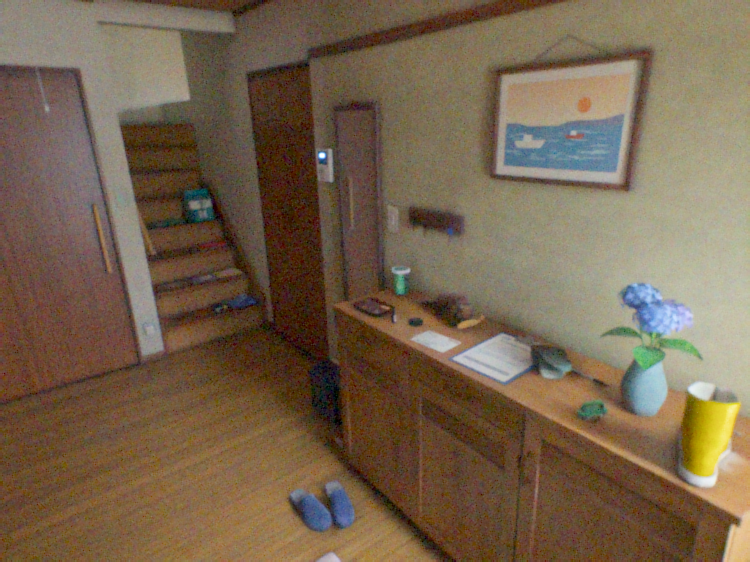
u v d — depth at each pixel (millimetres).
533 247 1711
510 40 1609
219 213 4410
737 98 1170
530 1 1514
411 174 2136
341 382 2262
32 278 3062
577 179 1518
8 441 2761
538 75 1548
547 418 1321
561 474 1345
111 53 4740
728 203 1228
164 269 4005
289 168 3210
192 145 4597
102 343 3395
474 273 1965
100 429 2829
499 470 1534
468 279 1999
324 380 2732
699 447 1039
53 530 2148
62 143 2983
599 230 1506
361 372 2106
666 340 1262
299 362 3512
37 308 3117
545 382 1483
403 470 1994
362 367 2086
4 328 3042
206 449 2619
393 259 2378
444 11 1799
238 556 1977
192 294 3959
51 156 2966
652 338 1235
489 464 1565
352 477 2378
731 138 1195
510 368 1560
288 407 2969
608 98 1393
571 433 1269
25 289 3055
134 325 3469
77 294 3229
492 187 1797
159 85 5045
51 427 2869
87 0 2867
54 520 2201
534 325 1783
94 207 3120
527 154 1640
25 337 3119
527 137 1626
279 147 3257
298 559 1953
